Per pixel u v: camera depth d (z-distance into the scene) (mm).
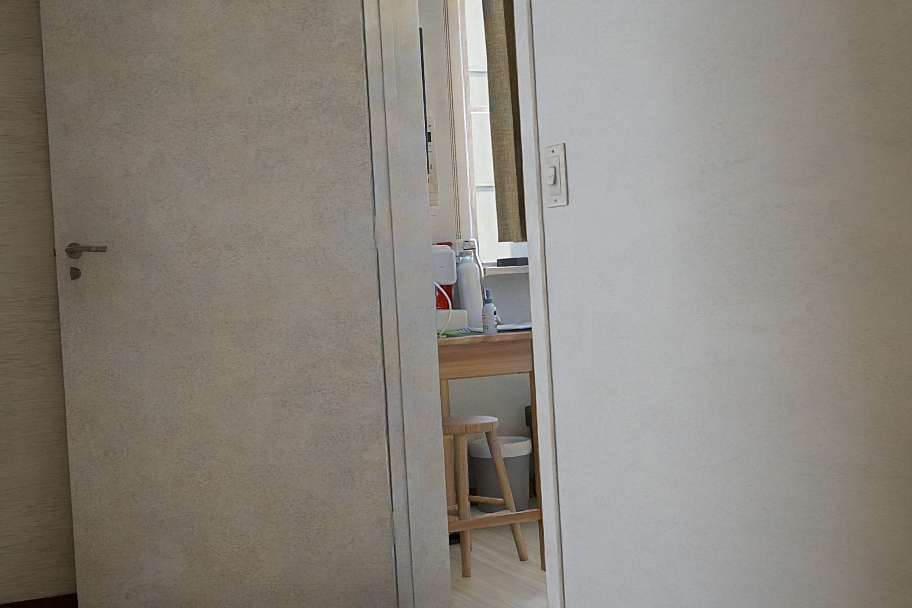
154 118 3350
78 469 3398
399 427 3355
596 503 2325
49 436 3512
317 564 3330
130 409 3378
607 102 2202
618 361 2221
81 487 3399
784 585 1825
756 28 1807
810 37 1701
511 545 4143
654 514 2141
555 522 2458
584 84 2273
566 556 2449
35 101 3503
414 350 3374
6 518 3464
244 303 3335
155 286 3361
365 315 3299
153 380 3368
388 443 3349
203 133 3336
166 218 3353
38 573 3498
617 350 2222
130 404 3377
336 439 3316
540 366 2474
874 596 1652
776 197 1789
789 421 1792
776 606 1846
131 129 3358
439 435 3402
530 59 2442
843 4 1638
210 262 3343
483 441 4889
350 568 3320
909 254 1557
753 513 1884
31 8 3500
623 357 2204
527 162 2472
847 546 1695
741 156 1858
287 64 3306
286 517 3336
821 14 1678
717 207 1921
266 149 3318
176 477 3368
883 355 1609
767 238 1813
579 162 2307
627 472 2216
